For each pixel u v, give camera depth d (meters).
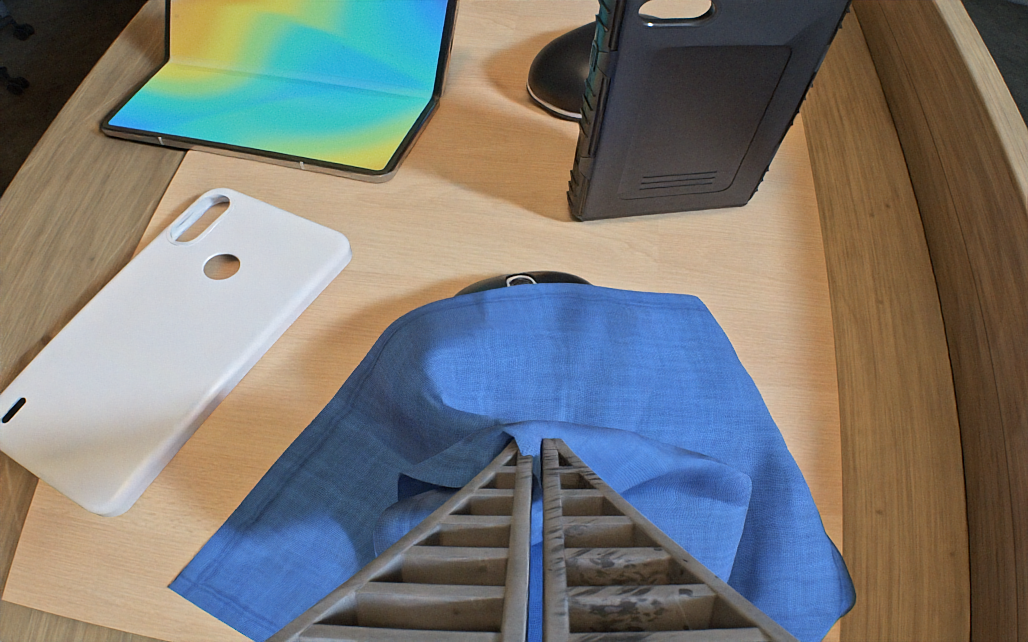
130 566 0.235
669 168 0.284
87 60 1.790
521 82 0.367
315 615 0.090
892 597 0.236
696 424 0.251
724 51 0.224
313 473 0.256
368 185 0.328
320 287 0.294
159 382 0.263
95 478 0.242
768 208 0.326
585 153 0.271
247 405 0.270
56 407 0.256
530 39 0.387
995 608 0.217
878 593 0.237
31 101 1.704
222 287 0.286
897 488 0.259
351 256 0.306
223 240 0.298
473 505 0.135
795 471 0.247
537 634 0.216
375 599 0.098
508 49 0.382
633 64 0.225
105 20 1.893
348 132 0.338
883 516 0.253
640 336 0.260
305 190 0.326
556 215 0.321
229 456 0.259
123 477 0.242
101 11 1.920
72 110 0.362
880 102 0.376
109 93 0.369
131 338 0.272
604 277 0.304
